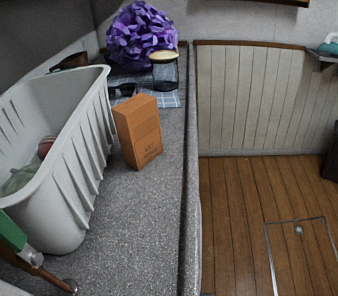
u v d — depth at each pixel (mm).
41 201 247
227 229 1349
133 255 354
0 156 448
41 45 736
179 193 452
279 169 1697
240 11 1118
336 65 1247
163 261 343
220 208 1477
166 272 328
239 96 1492
